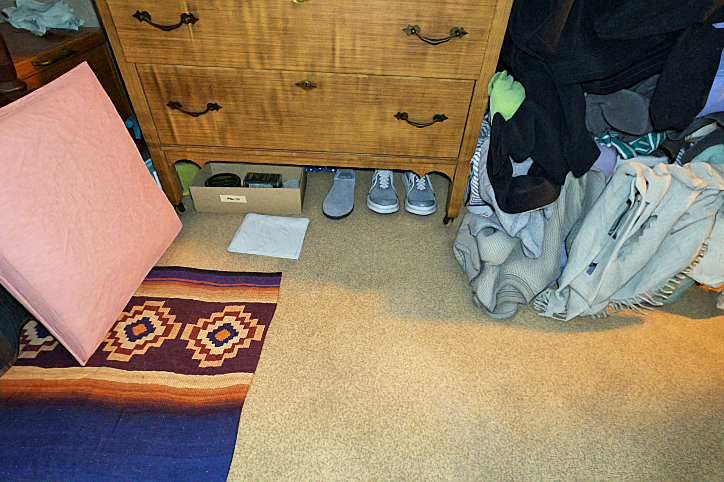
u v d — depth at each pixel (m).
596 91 0.768
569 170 0.842
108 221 0.786
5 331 0.719
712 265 0.803
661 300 0.962
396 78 0.878
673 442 0.705
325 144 0.989
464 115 0.931
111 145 0.817
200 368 0.775
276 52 0.820
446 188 1.356
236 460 0.651
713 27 0.629
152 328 0.844
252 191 1.141
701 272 0.821
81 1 1.161
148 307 0.888
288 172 1.326
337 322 0.884
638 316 0.936
